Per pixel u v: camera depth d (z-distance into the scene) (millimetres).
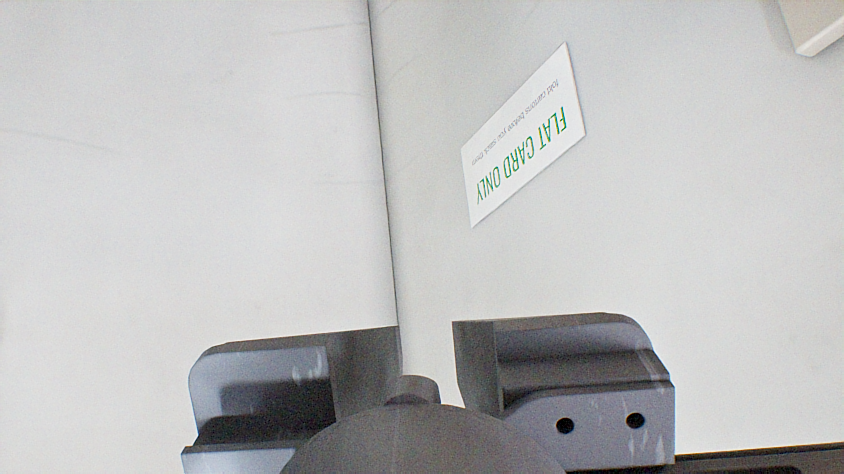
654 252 596
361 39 1196
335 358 156
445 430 115
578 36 704
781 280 485
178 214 983
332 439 121
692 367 552
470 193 872
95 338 891
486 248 838
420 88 1024
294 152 1079
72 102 985
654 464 133
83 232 930
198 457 141
